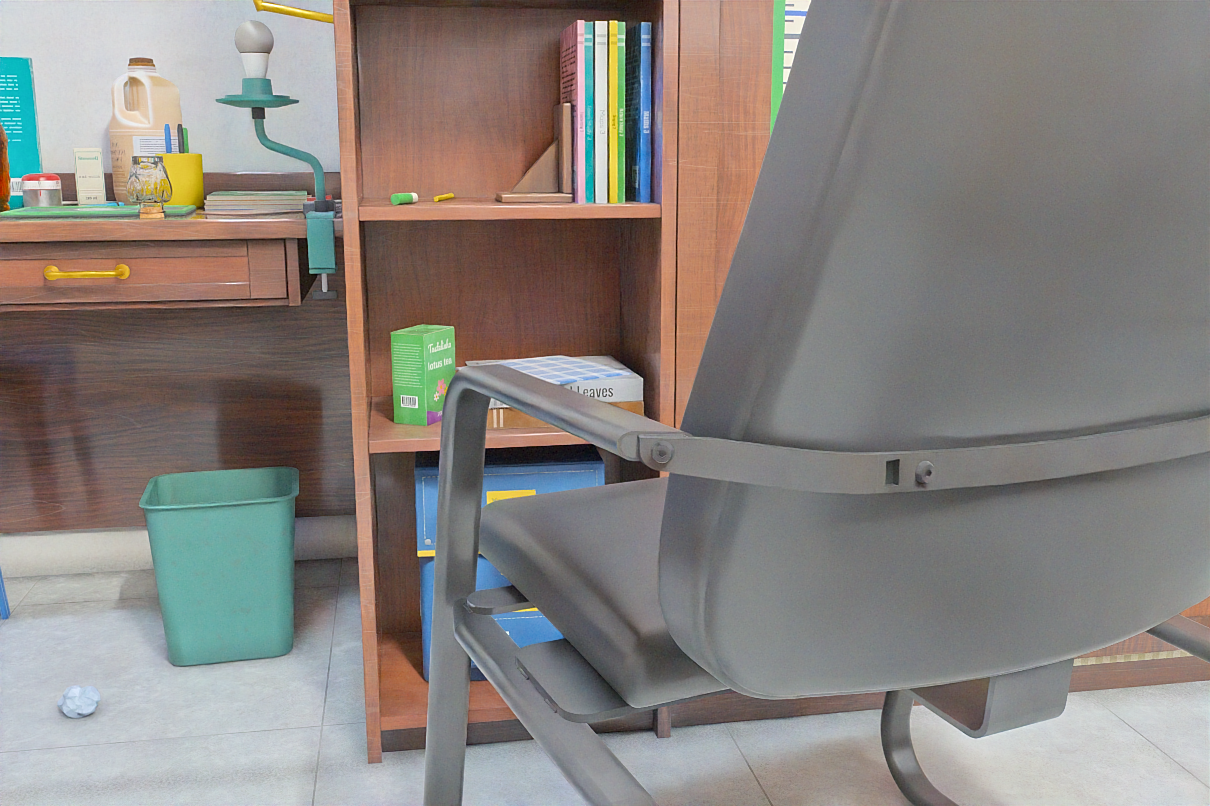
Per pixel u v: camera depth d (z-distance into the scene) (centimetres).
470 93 181.0
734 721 180.4
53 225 174.2
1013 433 81.1
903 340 72.9
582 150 160.9
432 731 127.2
